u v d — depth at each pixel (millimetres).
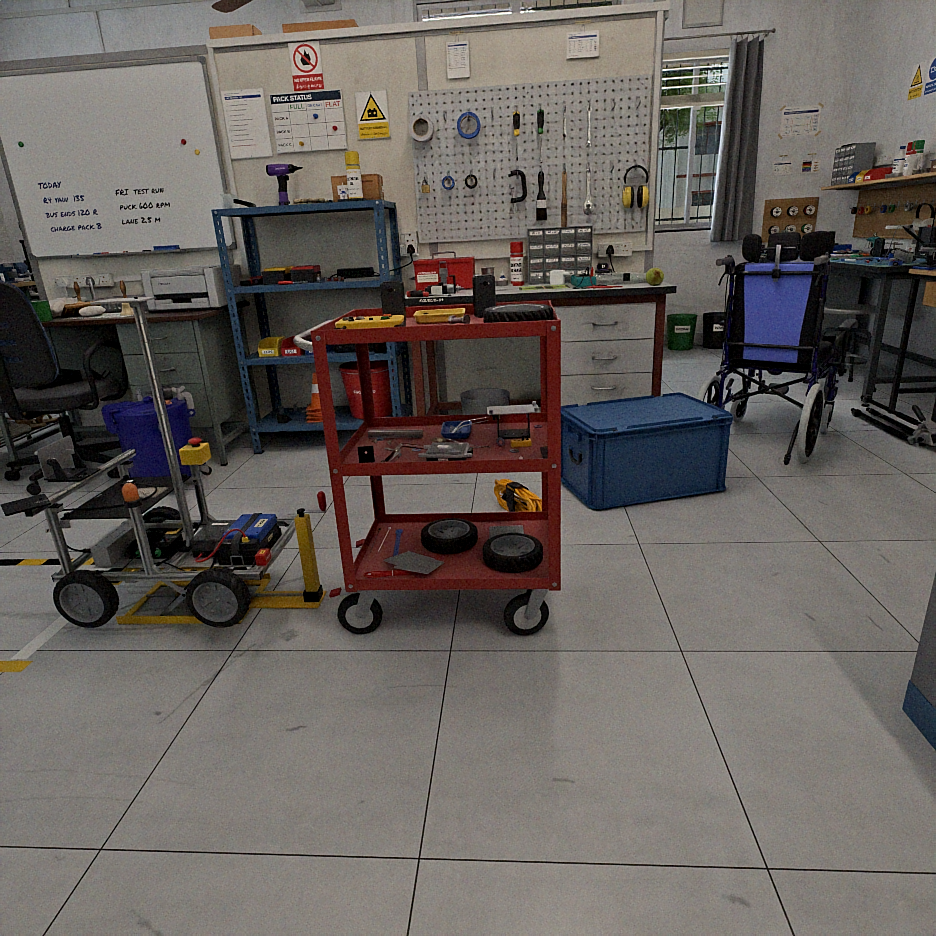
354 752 1380
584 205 3131
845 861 1091
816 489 2562
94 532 2535
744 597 1863
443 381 3555
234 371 3393
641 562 2086
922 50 4040
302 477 3000
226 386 3296
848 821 1163
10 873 1152
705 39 4854
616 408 2667
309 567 1908
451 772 1315
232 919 1053
